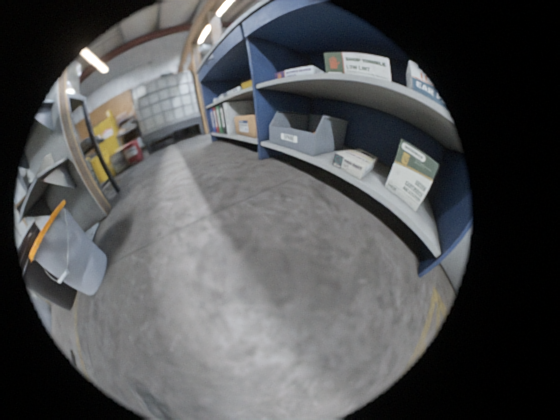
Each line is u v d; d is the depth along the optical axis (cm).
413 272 12.6
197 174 70.2
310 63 39.0
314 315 18.0
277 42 24.4
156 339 14.9
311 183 51.3
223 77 85.0
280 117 55.5
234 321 19.6
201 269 29.0
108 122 169.4
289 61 37.0
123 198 67.3
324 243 30.0
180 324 18.7
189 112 178.0
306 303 20.3
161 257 32.0
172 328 17.8
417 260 13.9
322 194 45.0
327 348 11.7
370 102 23.6
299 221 36.8
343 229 31.9
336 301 18.7
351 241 28.4
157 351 12.6
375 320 11.3
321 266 25.6
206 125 206.4
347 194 43.5
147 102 124.7
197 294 24.3
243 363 12.6
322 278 23.5
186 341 15.9
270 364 11.9
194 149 124.8
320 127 37.2
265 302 22.1
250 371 11.1
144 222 44.6
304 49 26.2
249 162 73.7
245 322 19.3
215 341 16.4
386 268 18.9
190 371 10.4
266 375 10.0
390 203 21.6
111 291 21.7
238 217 40.9
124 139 255.5
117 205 61.6
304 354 12.2
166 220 43.8
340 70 15.6
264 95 49.5
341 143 51.2
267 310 20.7
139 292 23.4
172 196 56.0
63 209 12.4
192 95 158.4
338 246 28.4
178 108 162.8
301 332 16.0
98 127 153.9
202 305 22.4
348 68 12.8
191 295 24.1
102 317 14.0
